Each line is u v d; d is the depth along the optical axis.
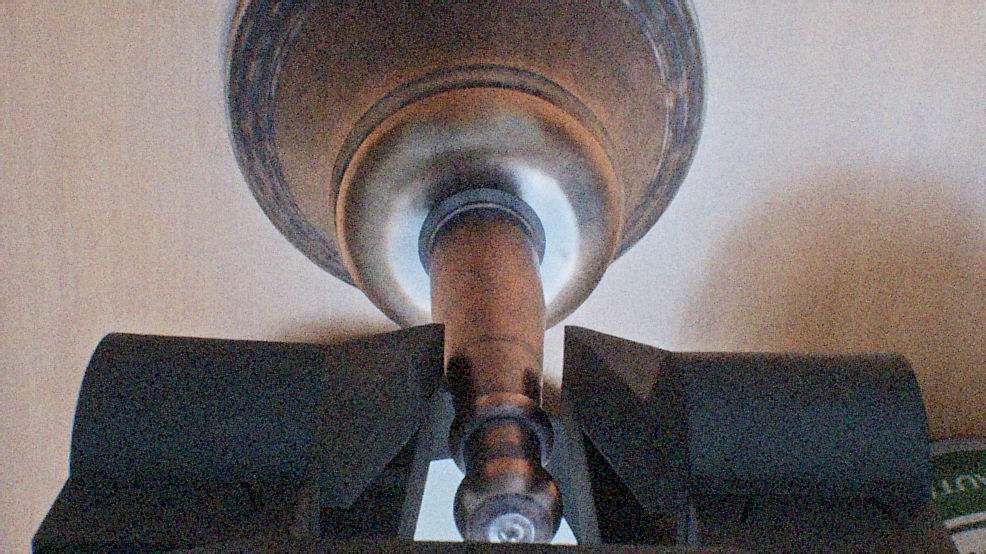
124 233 0.313
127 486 0.150
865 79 0.307
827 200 0.317
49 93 0.300
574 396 0.217
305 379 0.154
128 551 0.141
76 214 0.311
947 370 0.334
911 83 0.307
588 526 0.206
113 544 0.140
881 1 0.300
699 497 0.150
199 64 0.299
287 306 0.321
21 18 0.294
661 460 0.164
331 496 0.167
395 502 0.202
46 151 0.305
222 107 0.303
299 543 0.113
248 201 0.311
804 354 0.159
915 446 0.152
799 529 0.145
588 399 0.206
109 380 0.154
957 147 0.313
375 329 0.324
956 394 0.336
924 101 0.309
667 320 0.326
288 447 0.152
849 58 0.305
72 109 0.302
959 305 0.328
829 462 0.152
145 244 0.314
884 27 0.302
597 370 0.200
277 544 0.113
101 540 0.141
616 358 0.199
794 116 0.309
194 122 0.304
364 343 0.206
